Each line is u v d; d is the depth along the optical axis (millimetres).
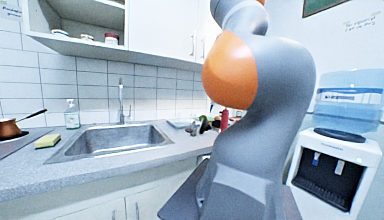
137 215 446
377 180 592
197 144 598
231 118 851
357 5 634
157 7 632
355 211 498
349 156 519
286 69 175
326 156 651
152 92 1011
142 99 980
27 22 408
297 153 713
